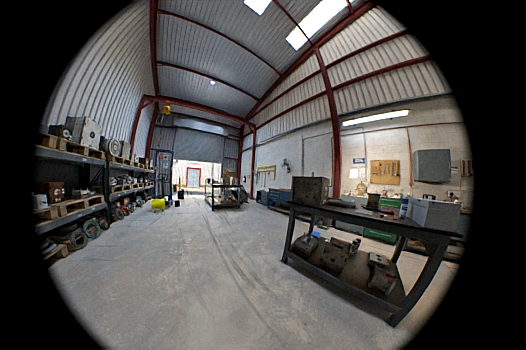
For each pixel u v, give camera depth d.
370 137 1.595
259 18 1.302
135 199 2.455
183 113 4.834
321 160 2.776
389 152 1.284
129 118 2.043
